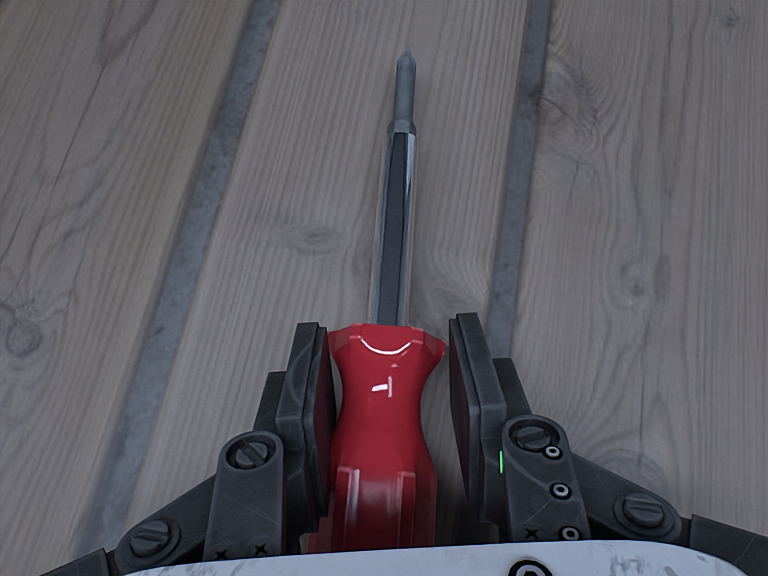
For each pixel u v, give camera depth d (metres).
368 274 0.180
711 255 0.184
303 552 0.156
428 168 0.192
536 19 0.211
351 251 0.183
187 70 0.202
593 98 0.201
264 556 0.090
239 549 0.092
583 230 0.186
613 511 0.101
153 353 0.172
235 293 0.178
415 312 0.177
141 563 0.097
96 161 0.191
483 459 0.117
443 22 0.210
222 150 0.193
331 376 0.156
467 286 0.180
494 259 0.183
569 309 0.178
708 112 0.200
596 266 0.182
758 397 0.171
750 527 0.160
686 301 0.179
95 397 0.168
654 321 0.177
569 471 0.103
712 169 0.194
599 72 0.205
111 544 0.156
